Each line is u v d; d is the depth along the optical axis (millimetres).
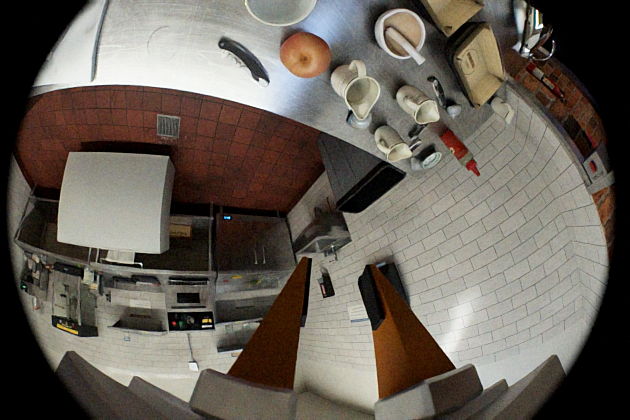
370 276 75
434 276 854
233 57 209
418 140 491
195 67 197
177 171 1393
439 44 215
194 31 143
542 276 306
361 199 1347
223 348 1549
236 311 1963
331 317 1547
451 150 473
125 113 714
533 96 179
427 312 838
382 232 1216
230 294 2050
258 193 2056
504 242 537
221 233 1786
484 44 165
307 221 2049
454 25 138
